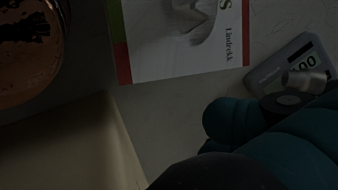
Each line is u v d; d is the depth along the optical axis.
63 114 0.396
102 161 0.279
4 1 0.243
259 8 0.431
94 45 0.407
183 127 0.466
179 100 0.452
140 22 0.288
